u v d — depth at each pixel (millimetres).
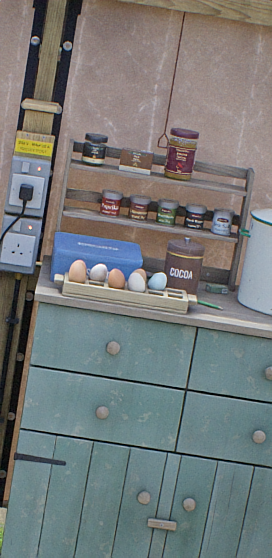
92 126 4470
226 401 4146
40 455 4208
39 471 4221
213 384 4135
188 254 4246
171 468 4203
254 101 4432
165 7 4316
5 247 4373
